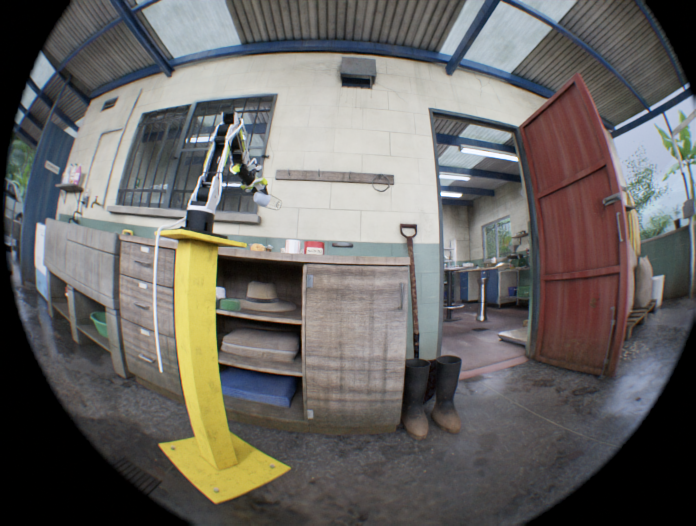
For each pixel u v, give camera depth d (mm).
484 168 4793
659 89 922
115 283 853
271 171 1710
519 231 4964
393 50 1964
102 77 1569
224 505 221
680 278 793
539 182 1751
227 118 858
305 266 1000
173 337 837
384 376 893
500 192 5815
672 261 1040
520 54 1771
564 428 476
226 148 771
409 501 362
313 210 1669
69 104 1516
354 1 1496
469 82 2089
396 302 975
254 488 367
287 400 942
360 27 1793
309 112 1847
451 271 4194
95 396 367
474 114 1989
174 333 845
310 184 1710
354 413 838
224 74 1899
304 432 837
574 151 1318
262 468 496
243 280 1492
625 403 304
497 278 4827
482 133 3464
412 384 970
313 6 1532
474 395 1153
